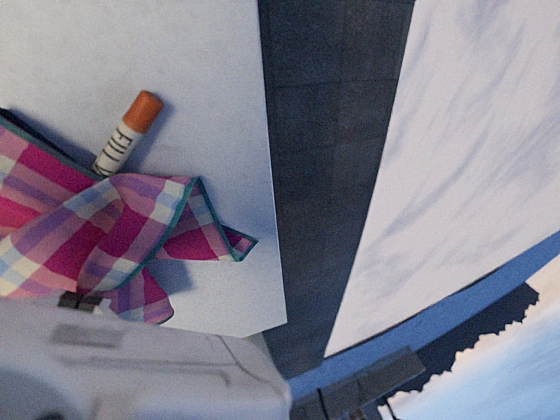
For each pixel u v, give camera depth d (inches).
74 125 4.40
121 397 1.98
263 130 6.17
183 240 7.13
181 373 3.07
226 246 7.77
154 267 7.84
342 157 45.79
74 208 4.60
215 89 5.08
